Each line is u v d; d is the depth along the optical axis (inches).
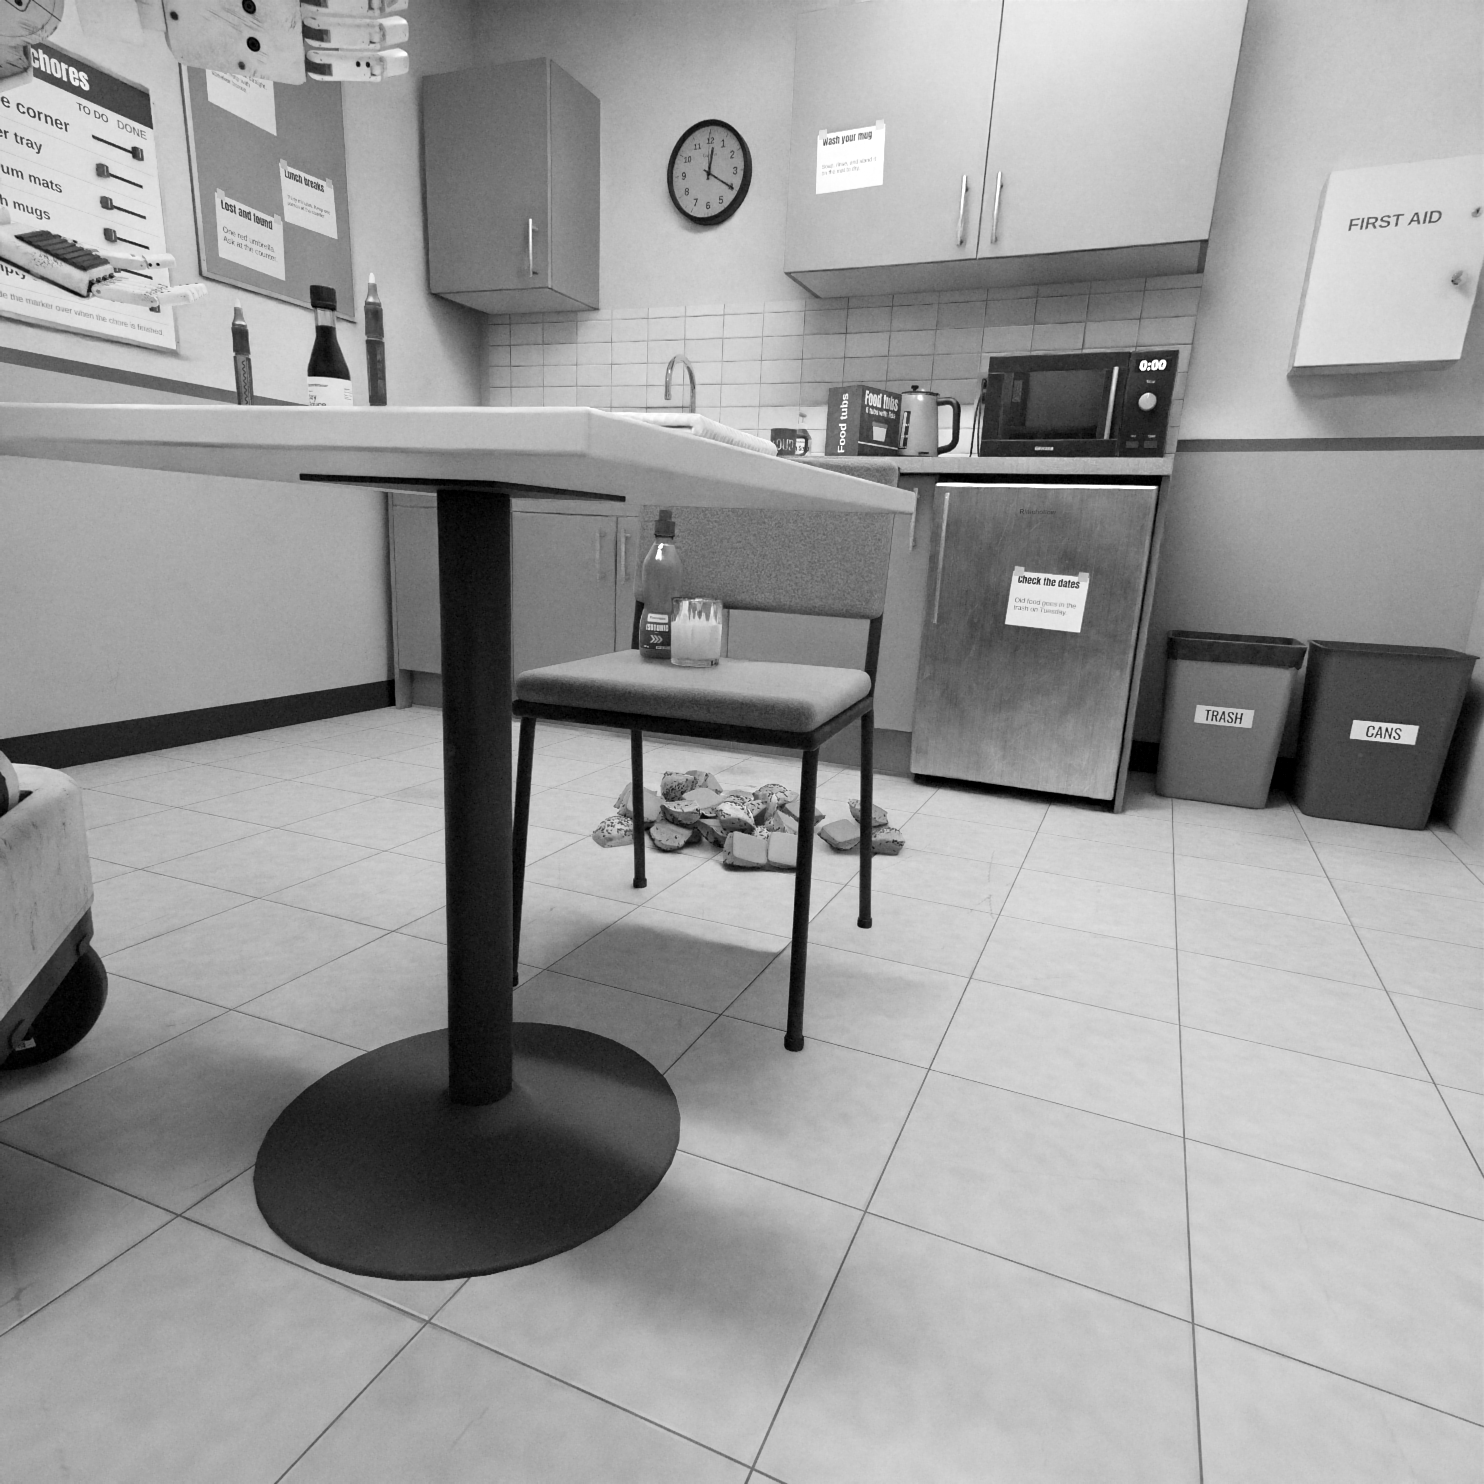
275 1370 31.27
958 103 104.55
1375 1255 38.92
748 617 114.41
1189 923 72.14
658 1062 49.61
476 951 40.42
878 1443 29.64
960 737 105.29
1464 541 104.74
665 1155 41.77
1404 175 96.76
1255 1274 37.43
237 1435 29.15
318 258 119.72
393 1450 28.80
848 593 61.30
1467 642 106.01
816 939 65.73
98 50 95.47
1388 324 99.19
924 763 107.45
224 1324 32.93
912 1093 47.97
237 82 107.87
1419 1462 30.39
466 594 37.14
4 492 92.08
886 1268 36.50
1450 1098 50.58
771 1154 42.73
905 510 43.36
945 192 106.56
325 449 22.16
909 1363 32.47
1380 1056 54.35
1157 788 110.05
